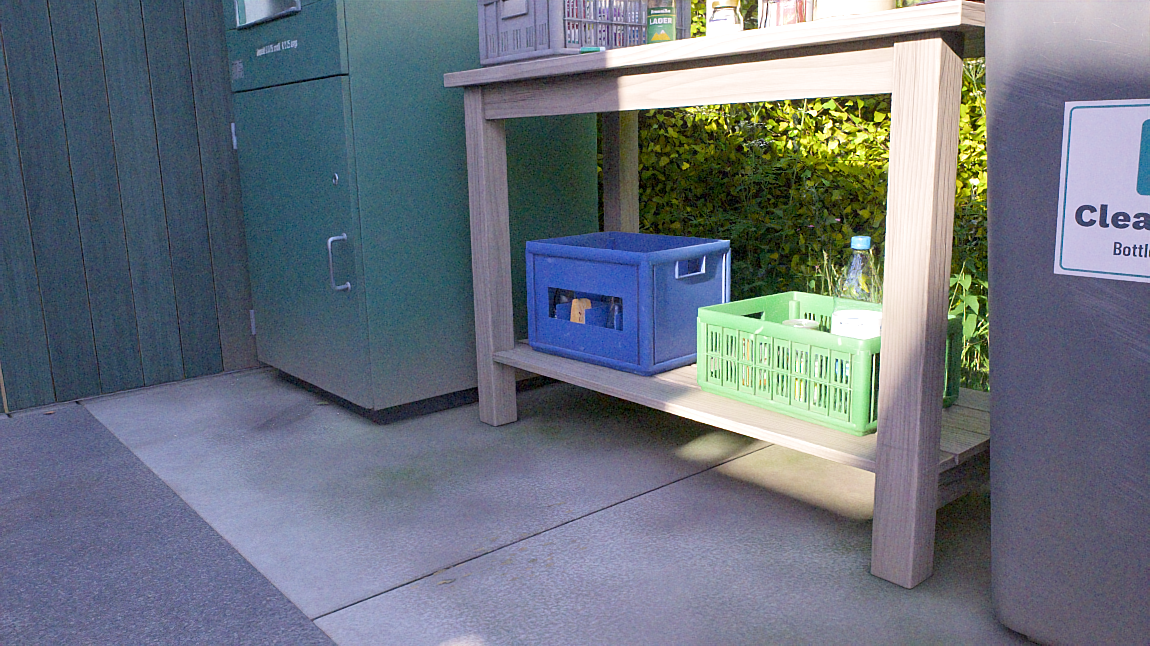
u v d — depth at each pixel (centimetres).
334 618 132.2
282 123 230.4
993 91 106.4
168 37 255.5
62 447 213.0
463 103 222.7
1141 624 106.8
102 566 150.8
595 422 221.1
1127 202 97.7
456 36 218.8
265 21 228.5
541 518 165.4
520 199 238.2
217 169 269.4
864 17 124.3
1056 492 111.0
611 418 223.9
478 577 143.5
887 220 129.3
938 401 133.0
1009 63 103.9
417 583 142.1
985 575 139.5
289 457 201.9
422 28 212.5
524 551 152.2
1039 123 102.8
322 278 225.5
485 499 175.0
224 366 279.0
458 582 142.0
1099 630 110.8
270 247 249.6
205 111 264.9
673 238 215.2
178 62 258.1
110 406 246.7
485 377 219.3
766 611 130.8
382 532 161.3
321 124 212.7
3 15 229.3
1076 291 103.9
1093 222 100.8
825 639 123.1
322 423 226.3
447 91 219.2
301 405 242.7
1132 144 96.1
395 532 161.1
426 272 222.5
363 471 192.0
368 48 204.3
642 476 184.7
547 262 207.9
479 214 210.7
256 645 125.4
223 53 265.9
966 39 132.6
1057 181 102.8
